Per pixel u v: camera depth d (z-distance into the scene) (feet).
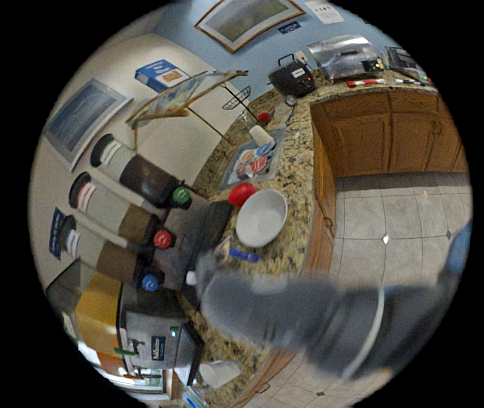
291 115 1.792
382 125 1.254
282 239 0.951
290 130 1.577
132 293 0.915
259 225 1.128
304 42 1.021
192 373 0.488
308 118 1.434
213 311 0.243
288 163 1.294
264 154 1.622
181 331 0.912
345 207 3.183
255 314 0.191
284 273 0.806
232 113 3.071
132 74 0.785
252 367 0.457
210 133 2.590
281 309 0.176
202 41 1.246
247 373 0.423
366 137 1.746
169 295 1.439
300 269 0.767
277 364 0.845
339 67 0.951
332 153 2.714
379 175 2.594
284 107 2.184
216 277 0.280
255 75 2.569
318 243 1.363
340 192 3.476
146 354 0.445
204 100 2.373
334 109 1.616
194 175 2.355
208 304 0.257
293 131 1.516
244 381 0.361
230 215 1.557
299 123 1.517
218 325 0.238
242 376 0.410
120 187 1.317
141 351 0.424
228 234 1.414
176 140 2.021
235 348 0.645
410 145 1.004
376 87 0.657
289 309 0.170
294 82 1.644
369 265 2.043
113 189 1.220
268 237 0.969
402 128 0.904
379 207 2.376
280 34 0.955
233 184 1.857
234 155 2.438
